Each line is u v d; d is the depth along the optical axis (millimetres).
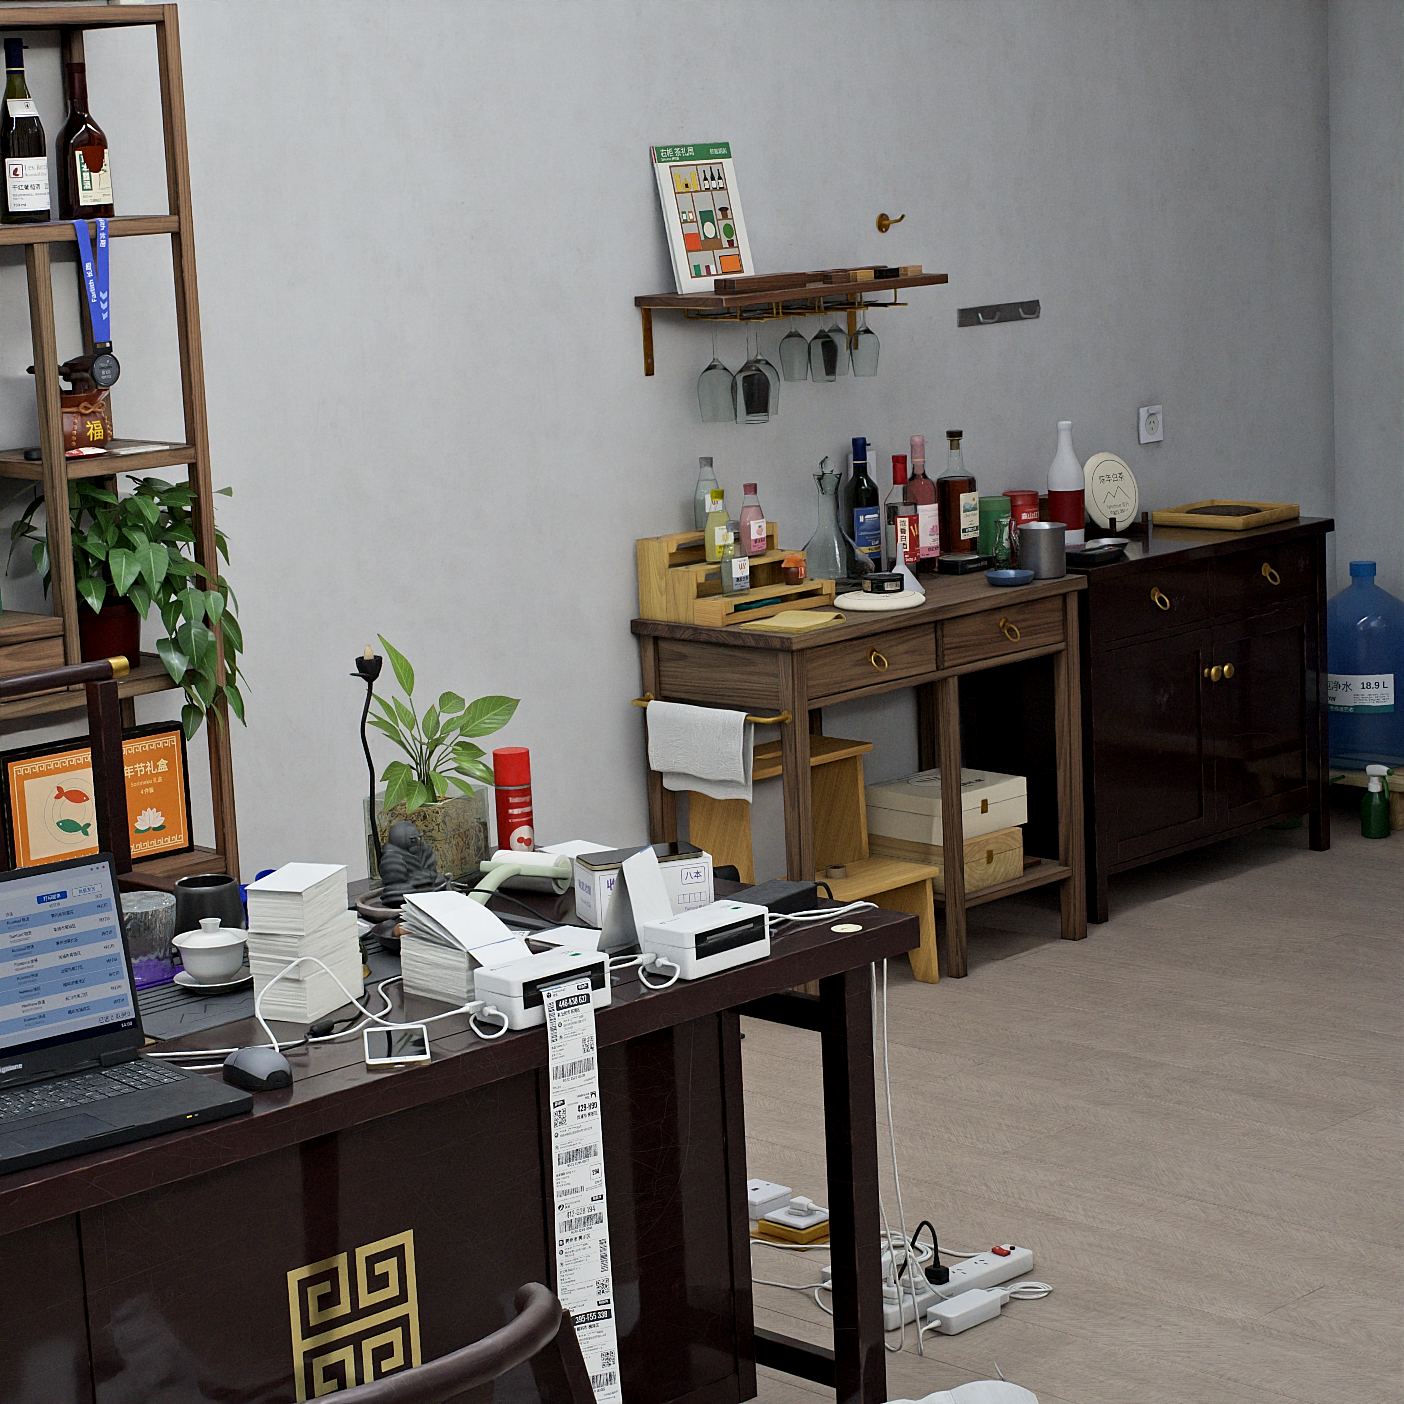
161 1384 3938
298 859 6209
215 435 5987
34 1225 3791
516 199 6435
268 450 6073
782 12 6896
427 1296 4221
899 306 7230
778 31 6893
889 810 7022
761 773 6704
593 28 6534
